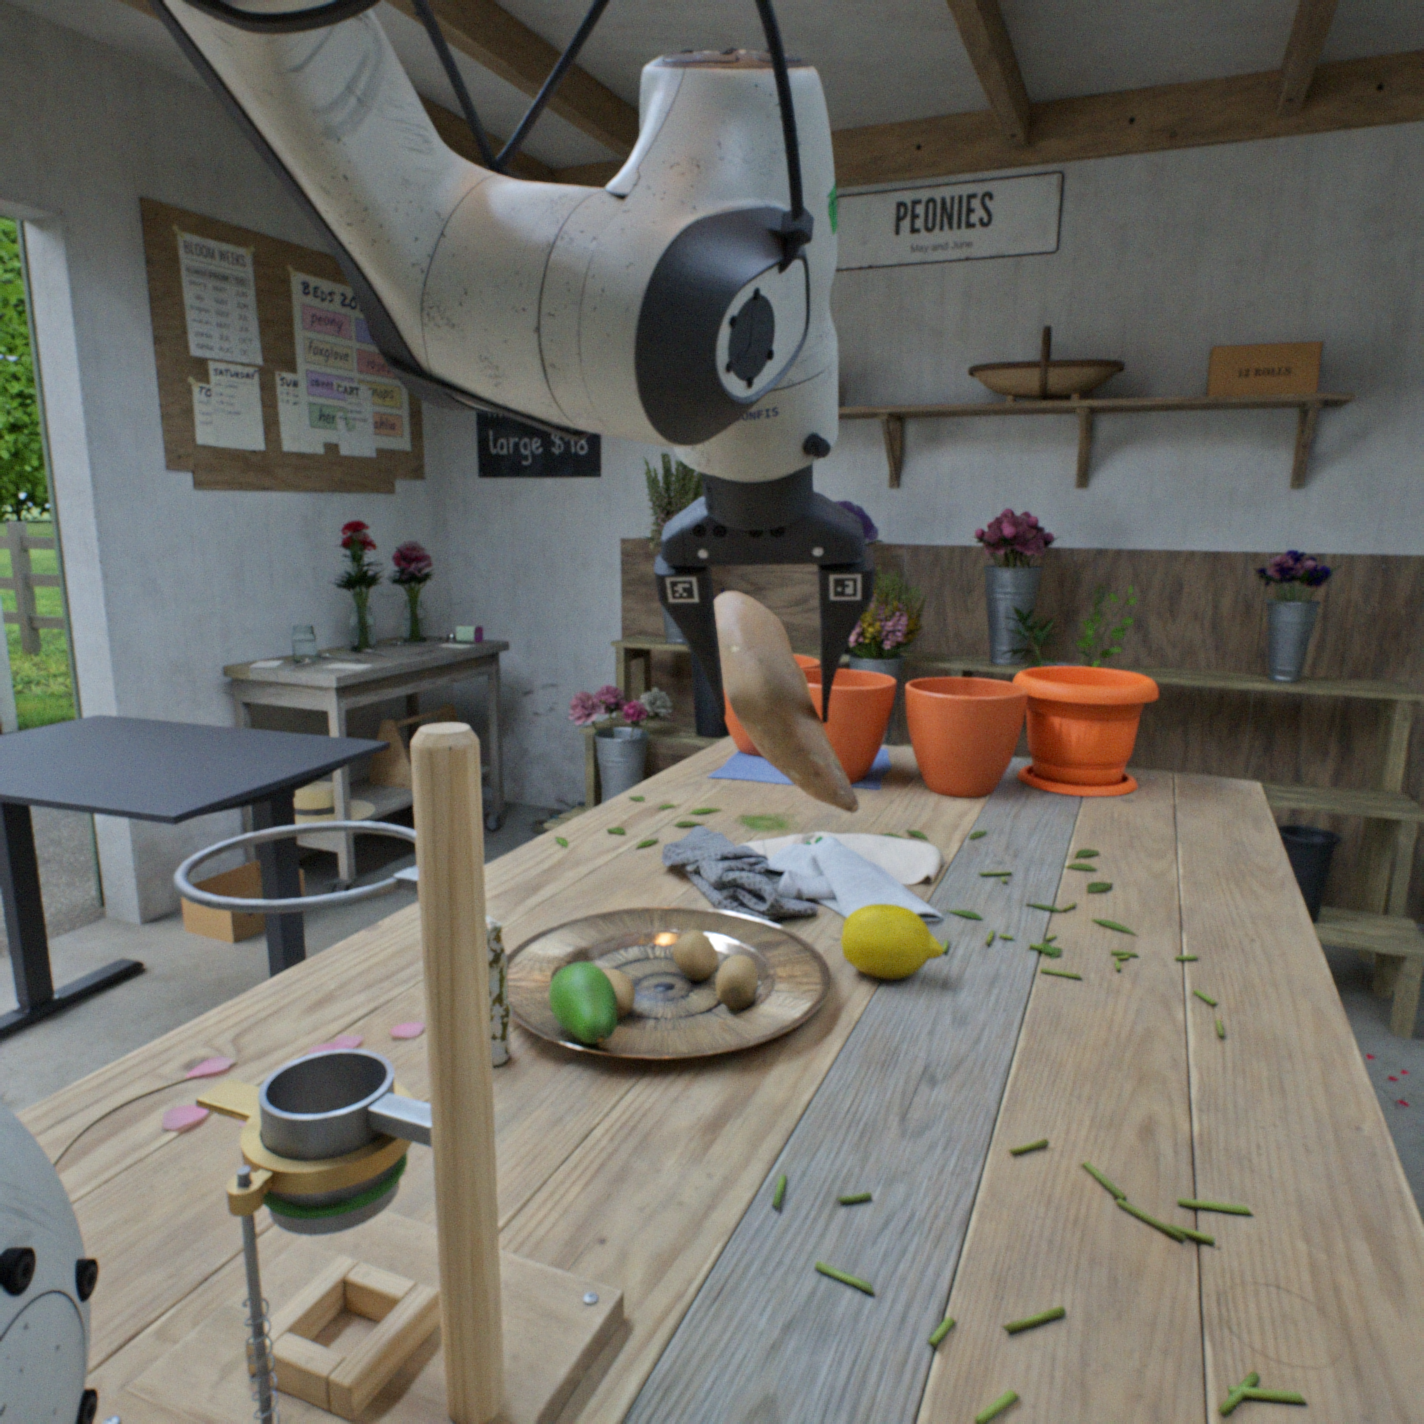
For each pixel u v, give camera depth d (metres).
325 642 4.068
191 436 3.414
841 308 3.828
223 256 3.467
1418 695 3.012
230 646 3.648
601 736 3.709
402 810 4.586
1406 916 3.458
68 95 2.958
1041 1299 0.630
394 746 4.010
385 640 4.246
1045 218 3.503
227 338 3.509
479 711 4.815
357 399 4.095
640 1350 0.589
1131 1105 0.835
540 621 4.593
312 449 3.898
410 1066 0.885
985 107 3.468
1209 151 3.287
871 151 3.650
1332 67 3.095
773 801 1.688
